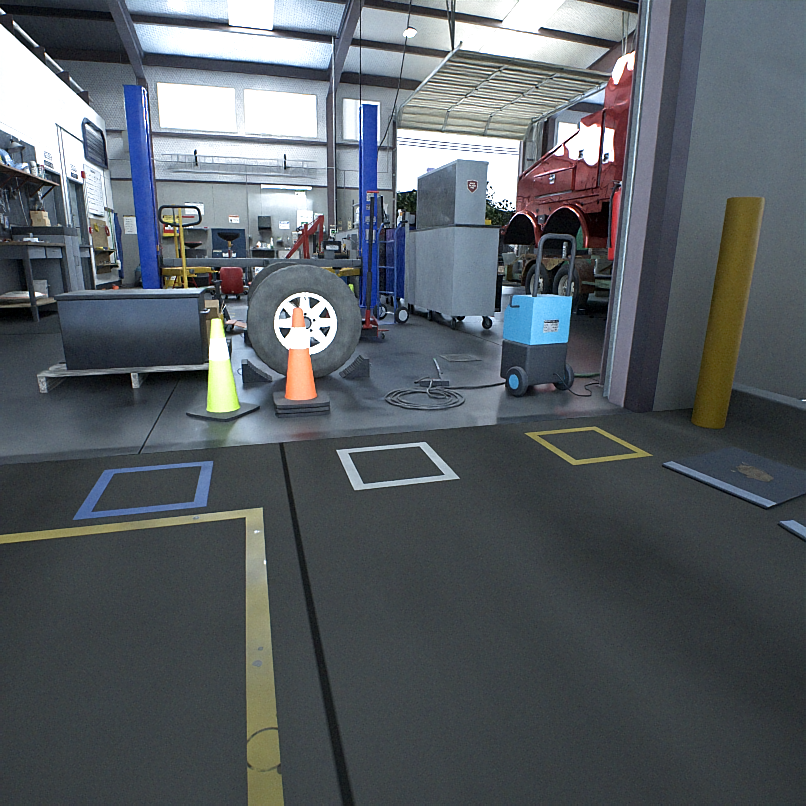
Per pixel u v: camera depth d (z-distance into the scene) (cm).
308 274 300.2
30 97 718.7
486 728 83.7
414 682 93.1
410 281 665.3
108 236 1121.7
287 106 1229.8
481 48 1144.2
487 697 90.0
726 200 244.2
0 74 624.6
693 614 111.7
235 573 124.4
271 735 81.5
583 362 390.1
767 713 85.8
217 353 239.8
